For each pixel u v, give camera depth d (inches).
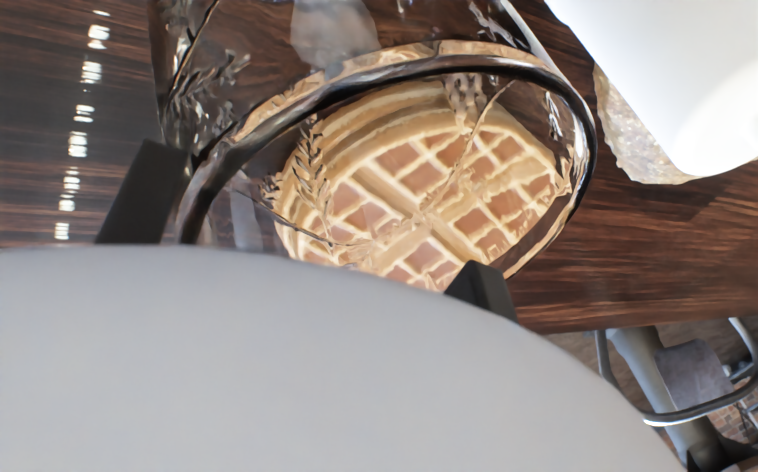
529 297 24.62
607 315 30.24
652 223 23.47
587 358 167.27
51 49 9.46
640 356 139.07
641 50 8.82
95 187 11.89
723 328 201.31
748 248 30.37
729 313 39.43
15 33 9.07
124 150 11.47
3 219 11.66
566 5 10.33
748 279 34.81
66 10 9.09
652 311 32.61
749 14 8.10
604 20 9.41
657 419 51.69
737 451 125.27
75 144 10.96
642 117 9.35
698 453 127.37
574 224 21.02
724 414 272.54
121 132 11.13
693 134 8.34
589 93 15.54
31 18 8.99
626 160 15.64
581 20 10.00
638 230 23.49
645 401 252.36
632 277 27.33
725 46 7.97
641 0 8.85
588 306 28.14
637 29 8.87
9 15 8.84
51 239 12.52
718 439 128.30
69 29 9.32
